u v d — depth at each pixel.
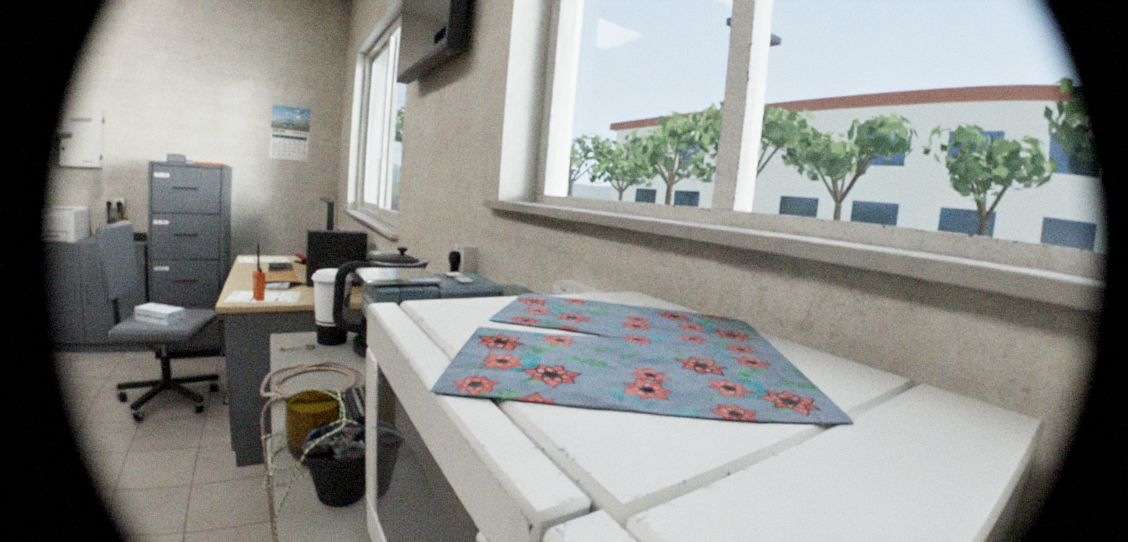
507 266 1.111
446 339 0.364
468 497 0.226
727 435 0.247
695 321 0.494
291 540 0.460
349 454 0.515
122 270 2.149
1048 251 0.382
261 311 1.861
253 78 3.388
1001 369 0.342
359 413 0.688
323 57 3.650
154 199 2.676
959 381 0.370
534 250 1.002
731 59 0.708
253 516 1.610
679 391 0.298
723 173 0.721
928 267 0.371
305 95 3.621
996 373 0.345
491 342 0.361
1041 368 0.316
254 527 1.554
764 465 0.218
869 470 0.216
